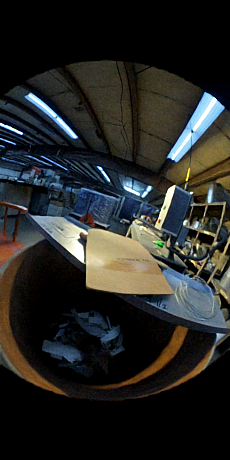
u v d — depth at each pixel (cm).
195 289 25.5
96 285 15.4
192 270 217.9
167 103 50.4
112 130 188.9
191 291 24.0
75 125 198.9
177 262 53.6
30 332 19.7
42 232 29.7
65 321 40.3
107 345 32.6
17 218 64.9
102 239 35.5
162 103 55.3
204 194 227.5
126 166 333.6
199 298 20.3
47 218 45.9
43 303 35.6
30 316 23.9
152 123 116.0
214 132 41.7
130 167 331.3
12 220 199.6
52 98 71.0
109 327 45.7
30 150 384.8
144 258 30.8
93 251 29.0
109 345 32.9
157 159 240.7
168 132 117.9
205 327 7.9
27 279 22.7
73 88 46.5
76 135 243.9
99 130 191.6
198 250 182.9
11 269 14.7
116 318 55.9
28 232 187.7
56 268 37.7
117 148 283.1
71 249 28.8
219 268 124.0
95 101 92.8
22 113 93.5
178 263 52.4
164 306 16.9
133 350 32.0
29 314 23.2
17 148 431.1
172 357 10.1
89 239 34.3
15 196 197.6
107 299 57.3
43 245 27.8
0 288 9.4
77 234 41.4
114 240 36.5
